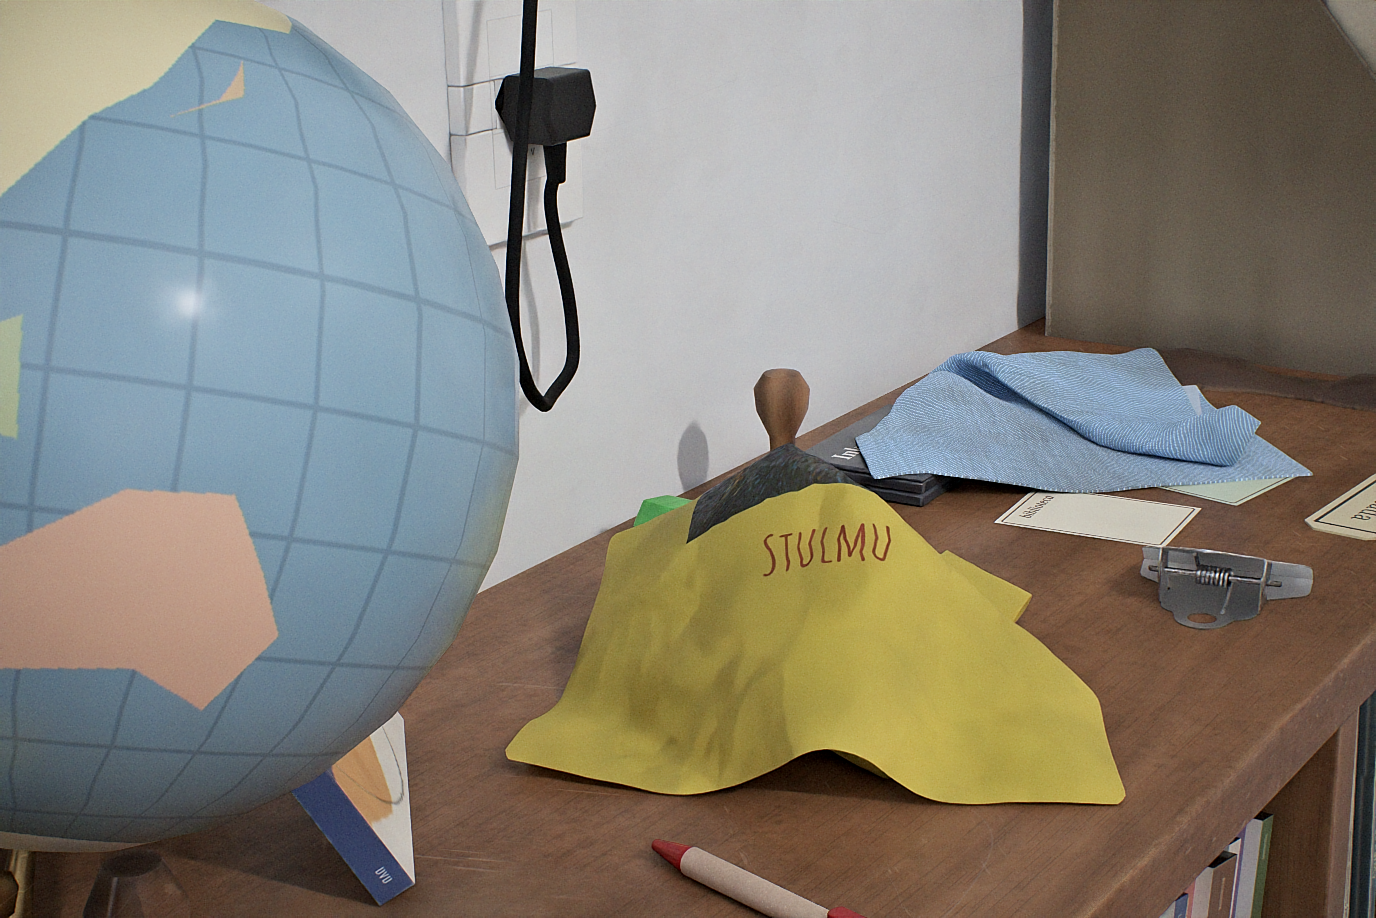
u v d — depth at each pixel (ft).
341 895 2.500
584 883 2.512
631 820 2.655
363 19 3.001
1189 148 4.429
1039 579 3.372
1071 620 3.214
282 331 1.563
